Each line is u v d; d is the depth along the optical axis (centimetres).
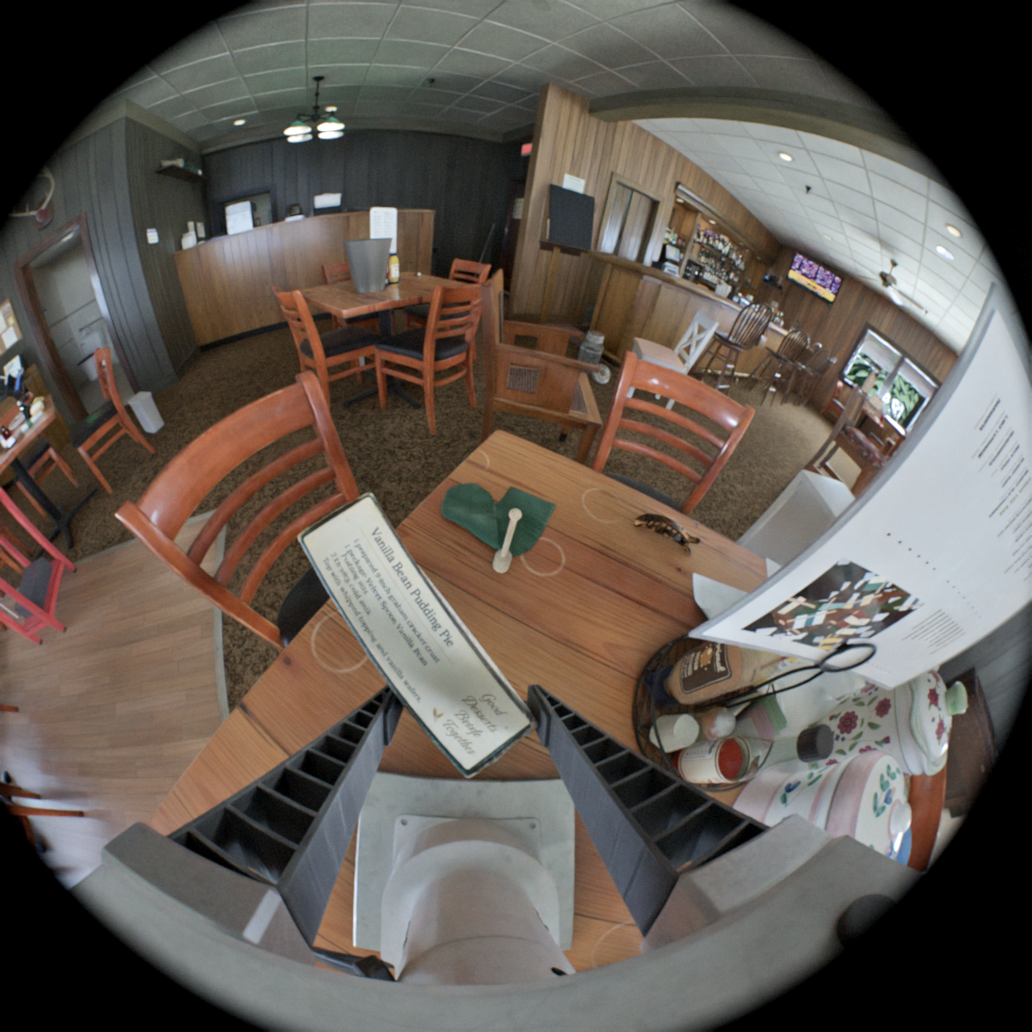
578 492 50.6
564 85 126.0
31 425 51.1
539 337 141.3
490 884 10.7
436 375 231.5
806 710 26.7
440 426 186.0
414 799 20.8
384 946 7.5
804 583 10.6
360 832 17.8
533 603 37.1
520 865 13.3
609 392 248.5
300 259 255.9
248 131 146.5
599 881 16.4
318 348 141.8
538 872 12.9
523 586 38.5
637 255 338.2
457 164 327.5
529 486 50.2
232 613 43.8
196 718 67.8
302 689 26.8
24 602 38.7
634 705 29.0
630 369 79.0
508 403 127.9
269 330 301.2
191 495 37.9
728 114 74.9
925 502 5.1
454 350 158.0
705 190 256.9
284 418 50.9
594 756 7.3
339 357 156.1
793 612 12.3
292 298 113.5
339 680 28.3
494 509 45.5
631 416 225.5
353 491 67.3
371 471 155.0
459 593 36.9
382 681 29.1
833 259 250.9
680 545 45.5
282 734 23.3
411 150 284.8
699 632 35.7
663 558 43.5
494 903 8.5
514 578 39.1
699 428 82.0
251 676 83.7
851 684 28.1
